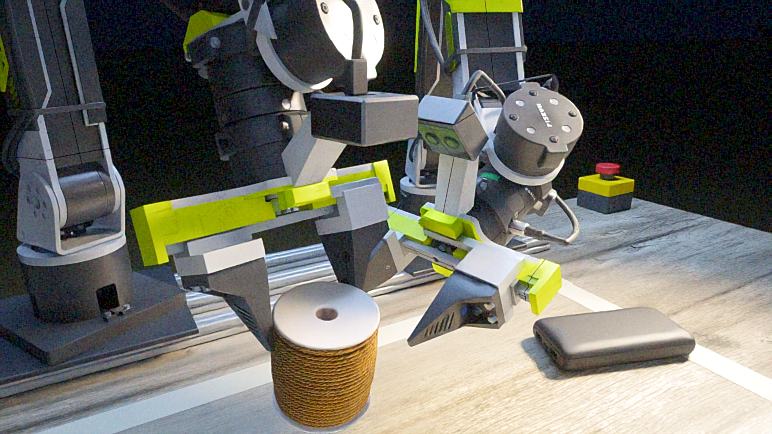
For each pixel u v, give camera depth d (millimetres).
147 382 482
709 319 573
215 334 548
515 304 373
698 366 491
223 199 310
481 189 417
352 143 263
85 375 494
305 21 275
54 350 461
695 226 861
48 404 454
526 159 396
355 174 384
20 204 491
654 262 724
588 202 956
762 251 755
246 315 321
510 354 515
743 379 470
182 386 475
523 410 436
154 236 278
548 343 505
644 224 875
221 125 331
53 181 462
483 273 365
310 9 272
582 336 498
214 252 291
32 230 494
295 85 310
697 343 528
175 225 287
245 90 320
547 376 480
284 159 320
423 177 733
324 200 362
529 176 414
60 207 467
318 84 323
